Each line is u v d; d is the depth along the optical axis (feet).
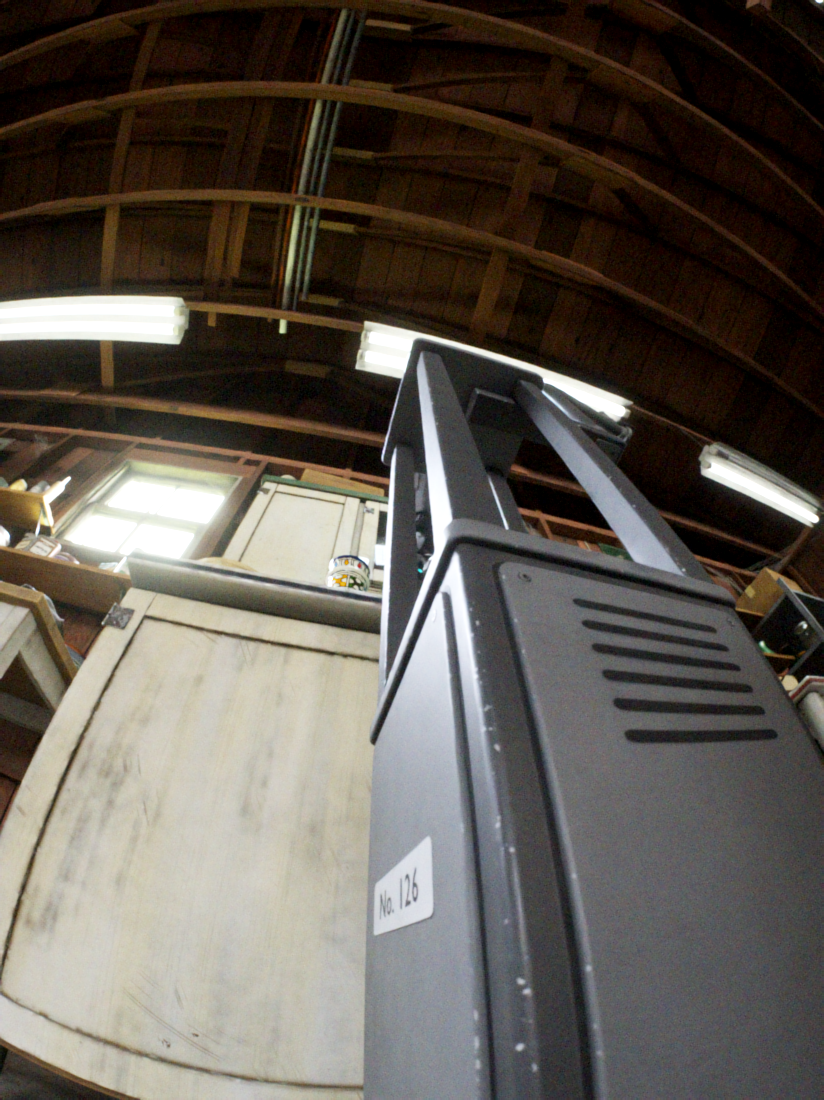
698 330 6.106
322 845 1.366
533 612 0.443
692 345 8.249
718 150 5.239
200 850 1.218
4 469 5.926
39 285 7.019
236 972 0.925
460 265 9.079
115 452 7.225
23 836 0.960
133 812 1.233
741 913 0.208
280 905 1.152
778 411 8.127
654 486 10.336
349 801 1.533
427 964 0.278
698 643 0.483
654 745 0.336
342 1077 0.713
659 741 0.339
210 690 1.749
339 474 7.804
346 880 1.283
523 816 0.270
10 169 4.458
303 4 2.720
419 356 1.691
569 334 9.217
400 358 5.356
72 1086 0.560
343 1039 0.825
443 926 0.274
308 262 5.990
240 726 1.660
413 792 0.452
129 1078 0.486
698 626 0.516
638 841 0.257
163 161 6.402
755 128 4.241
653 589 0.581
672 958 0.183
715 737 0.357
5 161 4.210
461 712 0.386
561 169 6.964
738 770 0.329
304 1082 0.674
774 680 0.468
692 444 9.517
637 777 0.304
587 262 8.099
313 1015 0.873
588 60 3.299
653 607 0.521
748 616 6.106
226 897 1.118
